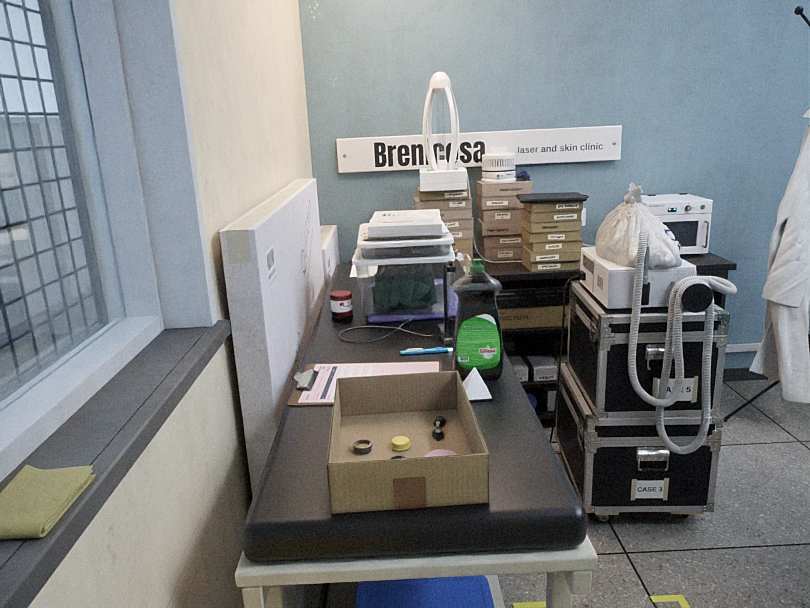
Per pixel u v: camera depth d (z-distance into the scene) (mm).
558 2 2822
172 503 1009
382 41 2856
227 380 1364
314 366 1496
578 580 928
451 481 926
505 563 918
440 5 2818
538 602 1895
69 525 643
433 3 2815
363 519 920
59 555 622
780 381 2744
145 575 893
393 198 3055
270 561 932
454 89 2919
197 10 1274
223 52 1463
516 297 2765
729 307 3239
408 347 1600
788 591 1892
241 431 1462
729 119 2977
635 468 2124
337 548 918
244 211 1595
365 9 2817
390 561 927
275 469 1062
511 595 1928
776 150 3021
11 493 674
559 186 3052
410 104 2934
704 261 2750
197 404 1156
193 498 1110
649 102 2949
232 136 1510
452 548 922
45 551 599
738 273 3189
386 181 3031
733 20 2855
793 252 2593
